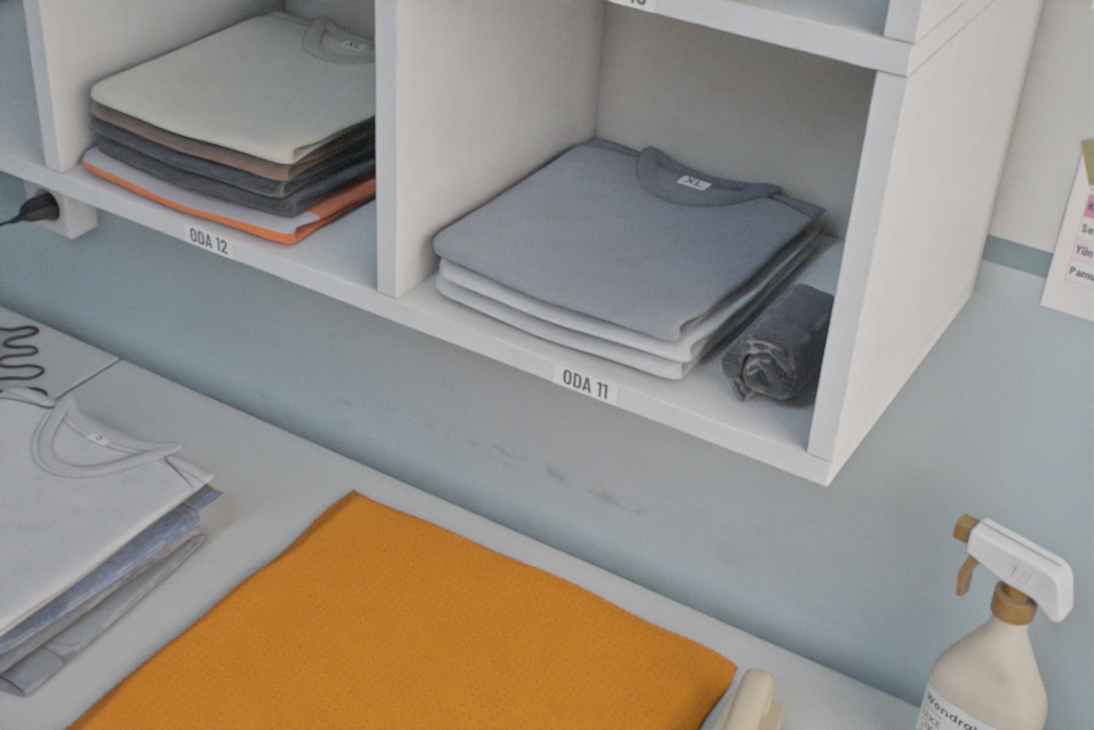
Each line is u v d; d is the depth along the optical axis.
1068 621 1.250
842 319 0.886
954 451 1.235
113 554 1.390
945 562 1.289
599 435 1.437
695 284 1.032
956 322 1.182
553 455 1.482
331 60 1.271
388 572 1.460
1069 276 1.114
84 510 1.400
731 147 1.207
